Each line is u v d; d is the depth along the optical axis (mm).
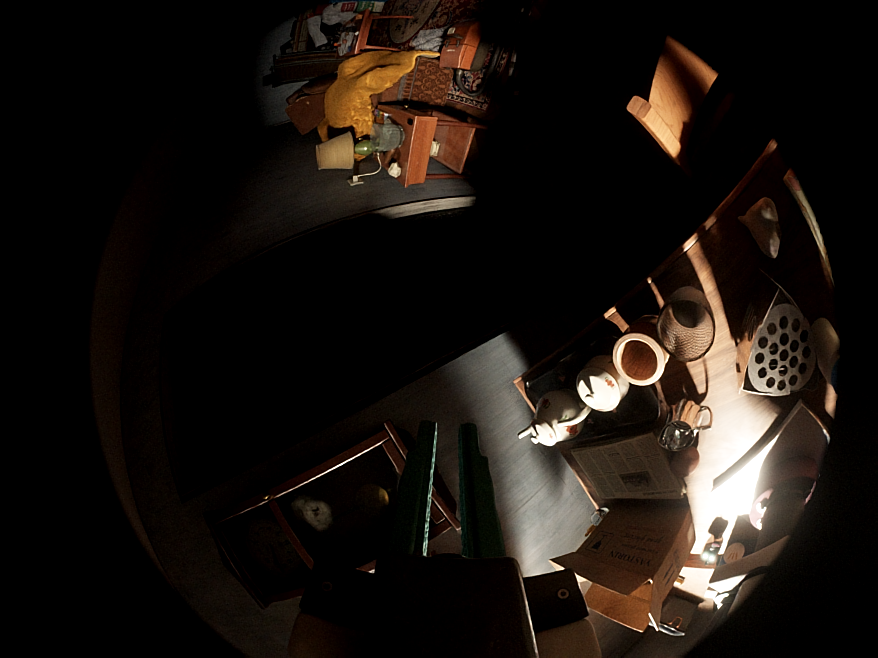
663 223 593
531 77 551
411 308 2597
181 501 219
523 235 1264
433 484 461
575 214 924
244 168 970
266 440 1688
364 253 2836
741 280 130
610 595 284
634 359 289
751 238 92
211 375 1235
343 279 2508
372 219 978
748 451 144
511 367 767
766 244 63
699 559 203
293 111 872
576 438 541
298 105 845
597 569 290
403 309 2591
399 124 751
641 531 323
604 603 272
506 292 1639
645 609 163
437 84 812
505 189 1175
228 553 186
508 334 821
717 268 158
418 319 2588
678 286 224
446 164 1177
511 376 753
